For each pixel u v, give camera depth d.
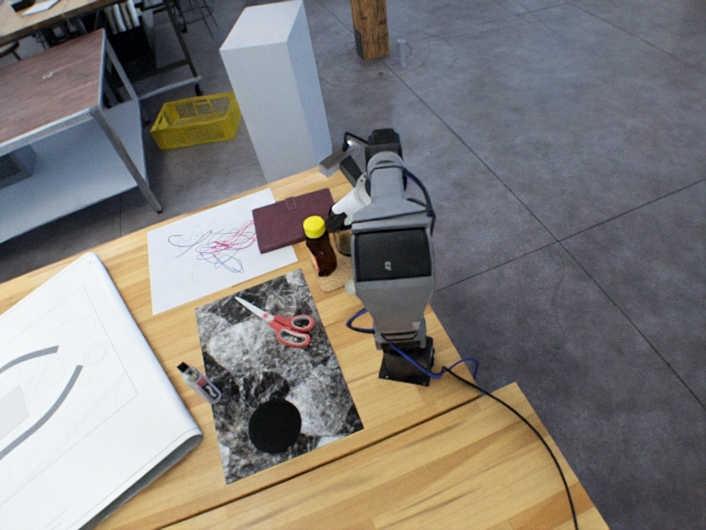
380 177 0.569
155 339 0.909
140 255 1.077
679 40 3.326
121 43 3.407
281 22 1.883
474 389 0.757
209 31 4.290
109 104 3.336
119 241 1.121
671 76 2.987
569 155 2.549
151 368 0.814
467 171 2.564
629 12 3.736
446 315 1.969
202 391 0.750
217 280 0.991
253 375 0.825
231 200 1.164
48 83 2.367
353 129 2.981
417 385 0.775
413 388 0.773
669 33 3.417
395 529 0.633
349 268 0.959
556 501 0.626
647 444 1.502
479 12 4.006
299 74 1.945
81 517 0.660
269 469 0.713
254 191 1.175
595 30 3.551
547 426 1.603
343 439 0.731
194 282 0.996
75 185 2.619
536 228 2.223
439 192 2.479
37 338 0.903
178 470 0.728
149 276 1.027
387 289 0.432
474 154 2.655
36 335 0.908
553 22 3.719
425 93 3.166
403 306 0.452
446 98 3.091
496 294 2.004
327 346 0.846
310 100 2.159
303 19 2.050
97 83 2.234
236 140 3.086
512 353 1.811
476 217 2.322
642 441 1.512
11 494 0.699
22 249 2.659
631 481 1.434
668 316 1.811
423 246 0.422
